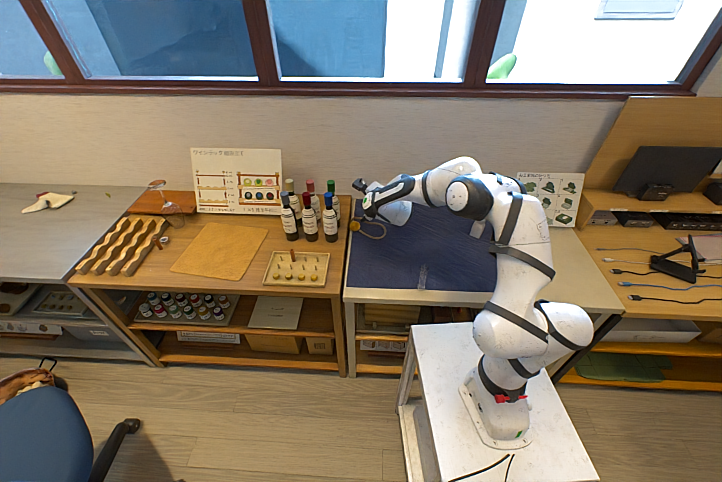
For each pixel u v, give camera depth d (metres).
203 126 1.437
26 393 1.173
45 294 1.636
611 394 1.666
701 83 1.204
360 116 1.363
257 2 1.132
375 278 1.255
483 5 1.100
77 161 1.607
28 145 1.560
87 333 1.751
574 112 1.300
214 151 1.430
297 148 1.485
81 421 1.127
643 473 1.418
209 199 1.490
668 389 1.684
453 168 0.817
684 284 1.245
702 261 1.245
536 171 1.495
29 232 1.419
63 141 1.533
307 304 1.575
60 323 1.509
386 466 1.446
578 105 1.280
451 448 0.822
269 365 1.696
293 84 1.317
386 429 1.557
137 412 1.624
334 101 1.326
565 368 1.521
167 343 1.796
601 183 1.468
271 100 1.339
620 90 1.253
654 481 1.397
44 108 1.422
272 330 1.471
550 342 0.648
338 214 1.398
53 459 1.005
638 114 1.248
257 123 1.412
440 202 0.899
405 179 0.944
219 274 1.248
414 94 1.277
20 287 1.606
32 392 1.171
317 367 1.686
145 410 1.630
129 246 1.324
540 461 0.799
